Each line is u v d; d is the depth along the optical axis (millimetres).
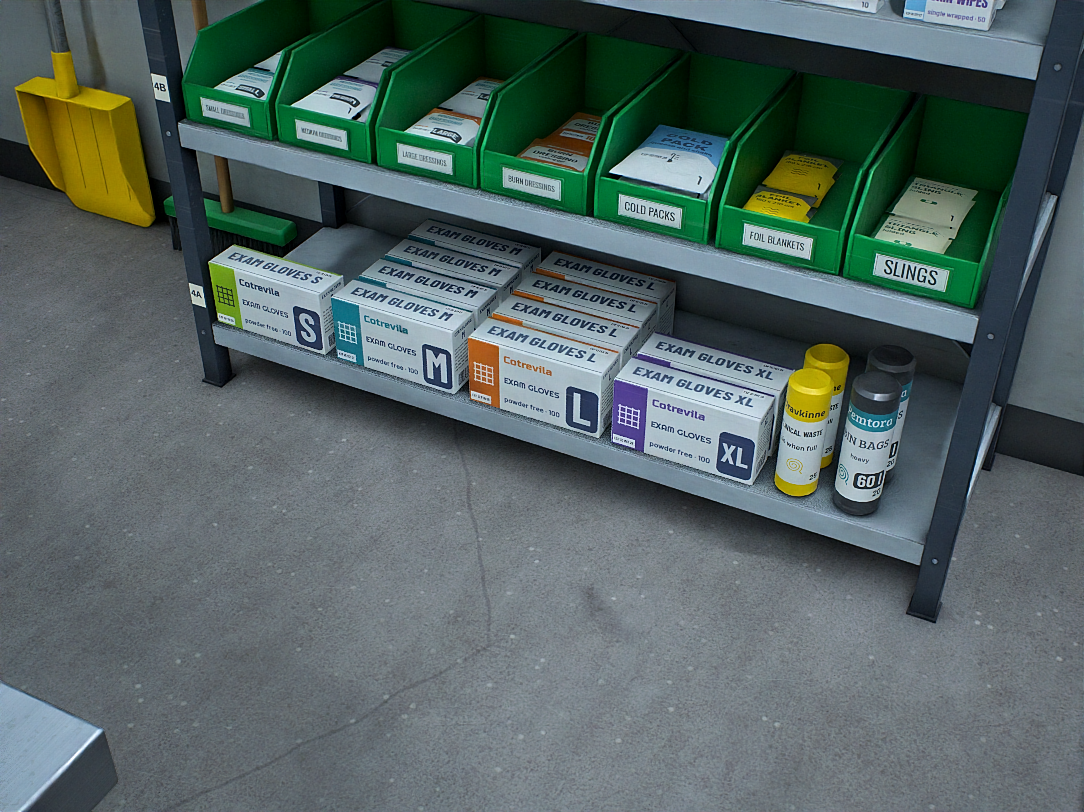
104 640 1813
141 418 2231
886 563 1948
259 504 2050
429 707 1719
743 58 2003
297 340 2171
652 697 1735
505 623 1843
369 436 2193
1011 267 1517
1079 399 2048
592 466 2131
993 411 2045
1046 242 1882
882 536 1815
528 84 1864
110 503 2050
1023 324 1966
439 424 2222
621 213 1743
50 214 2828
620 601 1880
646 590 1899
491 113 1816
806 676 1766
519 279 2169
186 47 2513
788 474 1848
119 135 2589
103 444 2172
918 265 1585
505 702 1727
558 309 2056
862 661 1789
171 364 2364
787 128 1866
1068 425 2080
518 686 1749
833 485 1892
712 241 1721
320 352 2160
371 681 1755
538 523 2017
